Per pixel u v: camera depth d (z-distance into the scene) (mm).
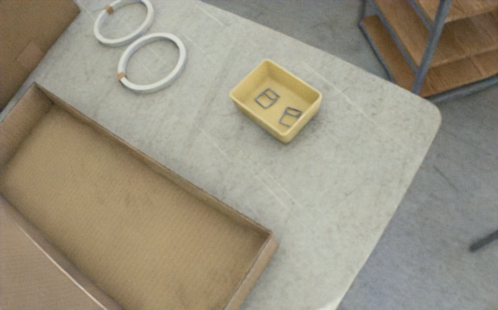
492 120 1322
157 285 495
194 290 485
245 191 535
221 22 675
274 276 481
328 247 485
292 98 581
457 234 1182
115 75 665
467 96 1380
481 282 1104
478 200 1214
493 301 1071
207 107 603
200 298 479
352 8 1646
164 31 690
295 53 620
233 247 500
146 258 513
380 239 1223
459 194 1235
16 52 662
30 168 608
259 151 557
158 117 611
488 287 1092
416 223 1223
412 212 1240
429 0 1008
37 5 661
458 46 1184
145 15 718
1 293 341
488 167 1253
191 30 679
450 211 1217
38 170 603
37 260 439
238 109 585
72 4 733
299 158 542
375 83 573
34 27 676
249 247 497
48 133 633
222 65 633
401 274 1164
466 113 1352
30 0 642
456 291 1109
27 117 619
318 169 531
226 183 545
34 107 624
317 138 551
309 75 597
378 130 540
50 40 722
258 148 559
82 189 574
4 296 340
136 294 493
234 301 423
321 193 516
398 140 529
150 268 506
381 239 1222
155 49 674
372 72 1490
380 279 1170
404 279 1156
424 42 1211
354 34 1583
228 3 1776
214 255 500
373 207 496
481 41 1179
